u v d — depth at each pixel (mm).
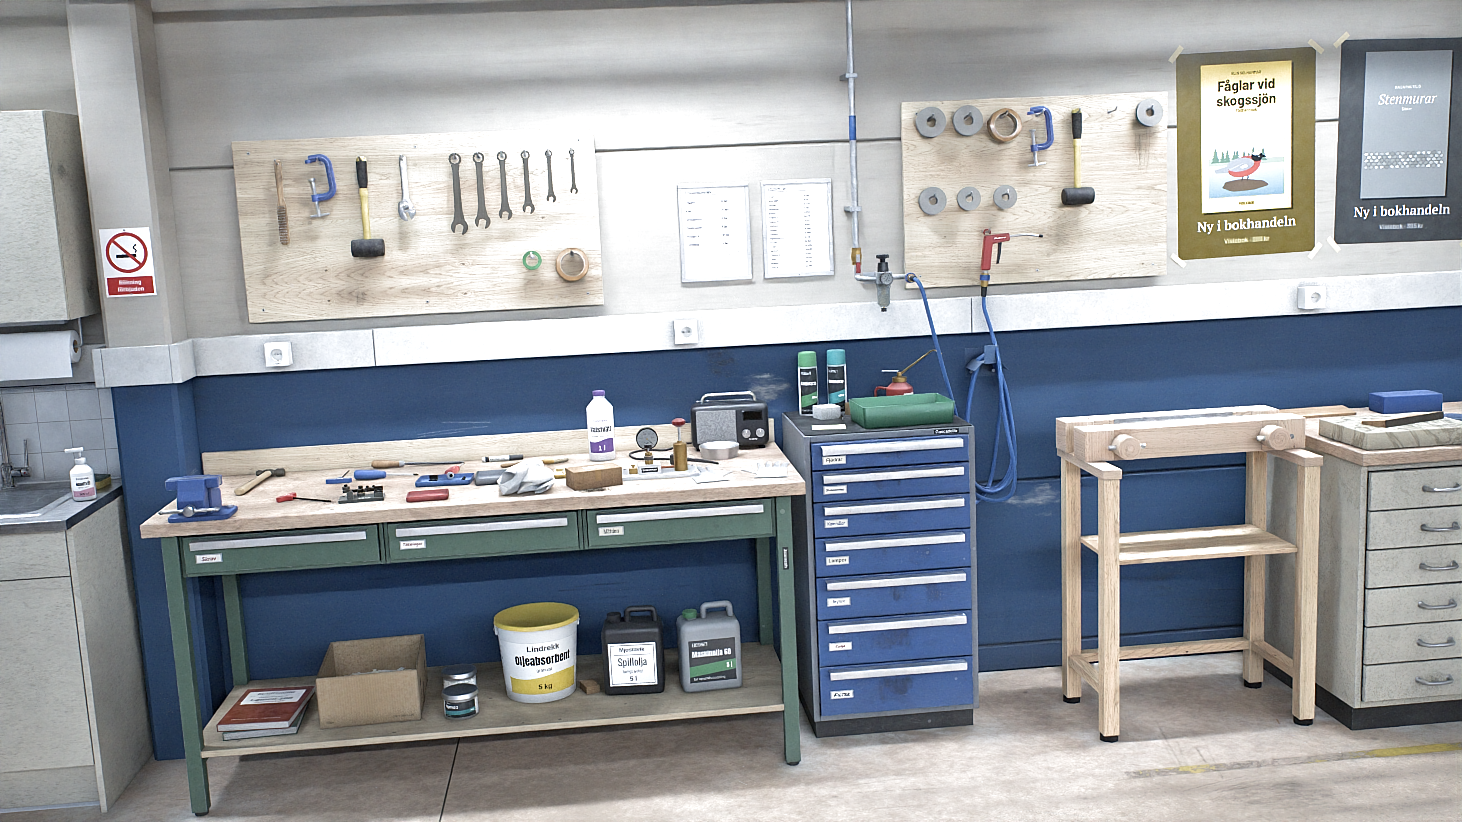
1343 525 4301
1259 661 4738
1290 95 4803
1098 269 4792
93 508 4209
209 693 4546
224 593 4593
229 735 4165
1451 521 4223
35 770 4195
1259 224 4864
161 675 4508
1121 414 4590
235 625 4614
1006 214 4729
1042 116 4689
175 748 4551
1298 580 4365
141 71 4228
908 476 4299
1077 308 4776
